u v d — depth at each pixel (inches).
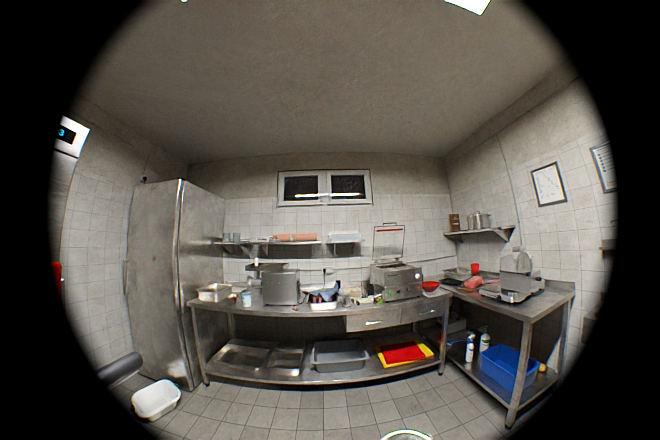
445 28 23.50
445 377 41.93
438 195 84.00
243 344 60.92
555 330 25.59
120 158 39.14
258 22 23.36
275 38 27.71
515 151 42.94
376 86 43.83
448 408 29.39
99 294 28.89
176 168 70.74
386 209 81.08
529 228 39.60
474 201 66.64
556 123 26.81
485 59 28.08
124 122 37.83
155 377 32.62
